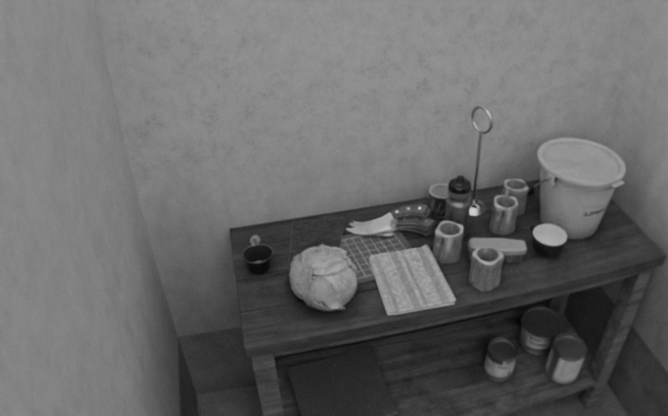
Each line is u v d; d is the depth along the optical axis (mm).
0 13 704
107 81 1437
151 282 1687
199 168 1683
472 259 1514
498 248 1590
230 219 1804
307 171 1770
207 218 1783
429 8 1564
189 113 1583
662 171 1685
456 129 1804
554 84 1790
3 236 654
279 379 2074
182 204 1736
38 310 733
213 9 1439
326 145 1735
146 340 1454
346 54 1590
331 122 1697
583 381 1968
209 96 1569
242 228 1813
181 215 1756
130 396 1159
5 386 575
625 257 1602
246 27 1486
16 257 687
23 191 748
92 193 1147
